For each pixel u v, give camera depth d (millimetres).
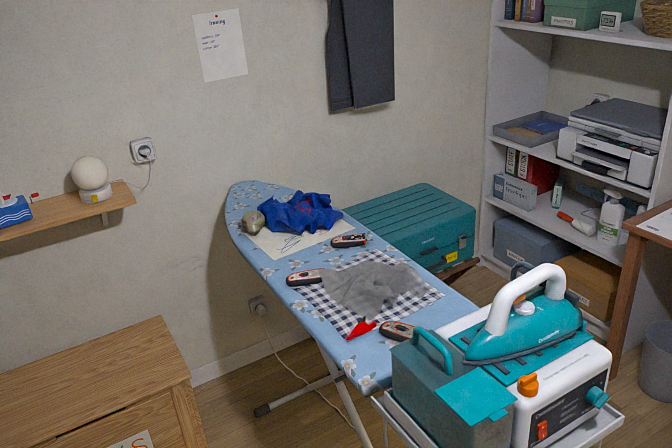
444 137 2677
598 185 2782
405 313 1390
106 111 1869
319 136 2324
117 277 2113
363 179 2527
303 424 2251
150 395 1868
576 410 1031
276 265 1635
